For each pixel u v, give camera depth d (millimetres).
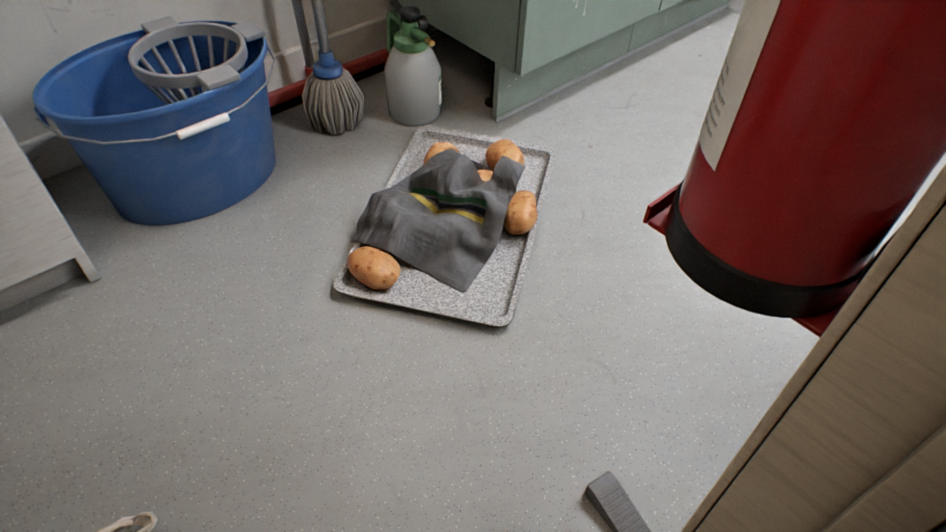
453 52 1730
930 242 247
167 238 1206
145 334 1051
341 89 1382
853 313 287
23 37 1162
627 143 1462
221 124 1139
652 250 1222
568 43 1415
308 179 1339
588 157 1421
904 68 320
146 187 1146
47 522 837
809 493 365
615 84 1640
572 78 1621
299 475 891
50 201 974
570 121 1517
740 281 451
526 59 1345
